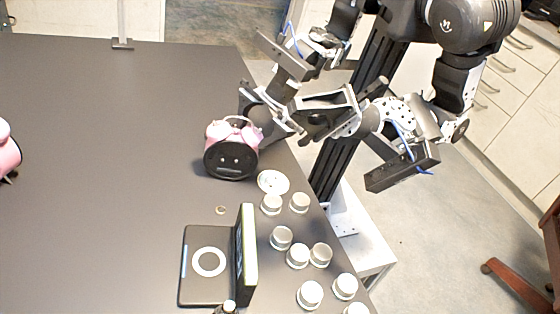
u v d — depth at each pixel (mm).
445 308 1559
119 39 1083
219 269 640
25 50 967
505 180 2247
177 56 1144
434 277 1667
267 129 990
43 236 614
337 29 861
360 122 502
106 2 1993
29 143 748
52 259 590
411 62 2649
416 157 506
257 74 2586
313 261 703
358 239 1094
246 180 831
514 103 2096
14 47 965
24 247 593
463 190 2214
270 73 2644
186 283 607
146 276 610
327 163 961
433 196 2096
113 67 1014
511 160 2138
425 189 2124
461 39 549
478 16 521
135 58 1075
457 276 1706
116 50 1079
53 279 568
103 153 780
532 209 2115
